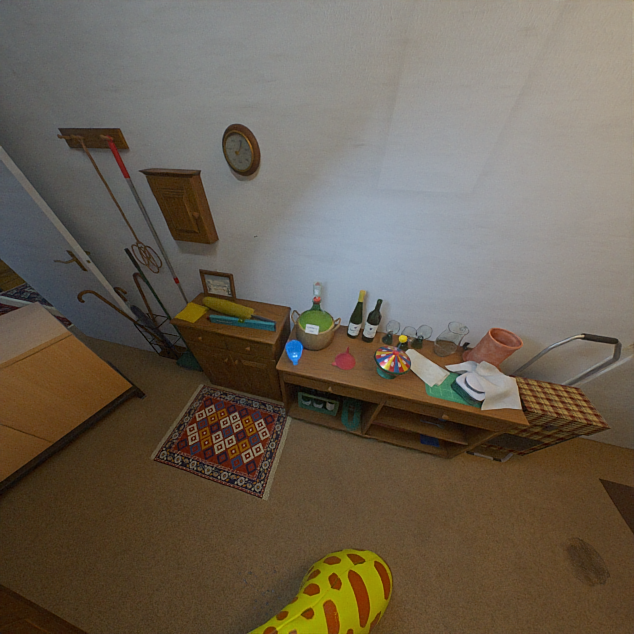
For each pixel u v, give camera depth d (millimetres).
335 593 704
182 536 1155
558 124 608
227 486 1317
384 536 1157
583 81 550
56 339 1173
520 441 1207
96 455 1439
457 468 1389
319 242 1032
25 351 1091
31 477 1348
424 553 1112
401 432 1487
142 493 1290
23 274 1685
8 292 2837
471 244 873
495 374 1060
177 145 894
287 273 1206
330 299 1258
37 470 1375
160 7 644
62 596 1007
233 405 1694
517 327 1078
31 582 1038
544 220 762
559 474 1367
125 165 1010
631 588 1029
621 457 1438
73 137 916
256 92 721
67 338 1211
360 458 1430
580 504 1258
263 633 578
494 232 825
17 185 1079
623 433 1381
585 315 954
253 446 1477
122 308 1663
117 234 1328
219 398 1738
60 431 1359
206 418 1618
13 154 1122
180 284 1506
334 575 763
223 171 919
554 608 985
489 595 1012
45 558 1095
